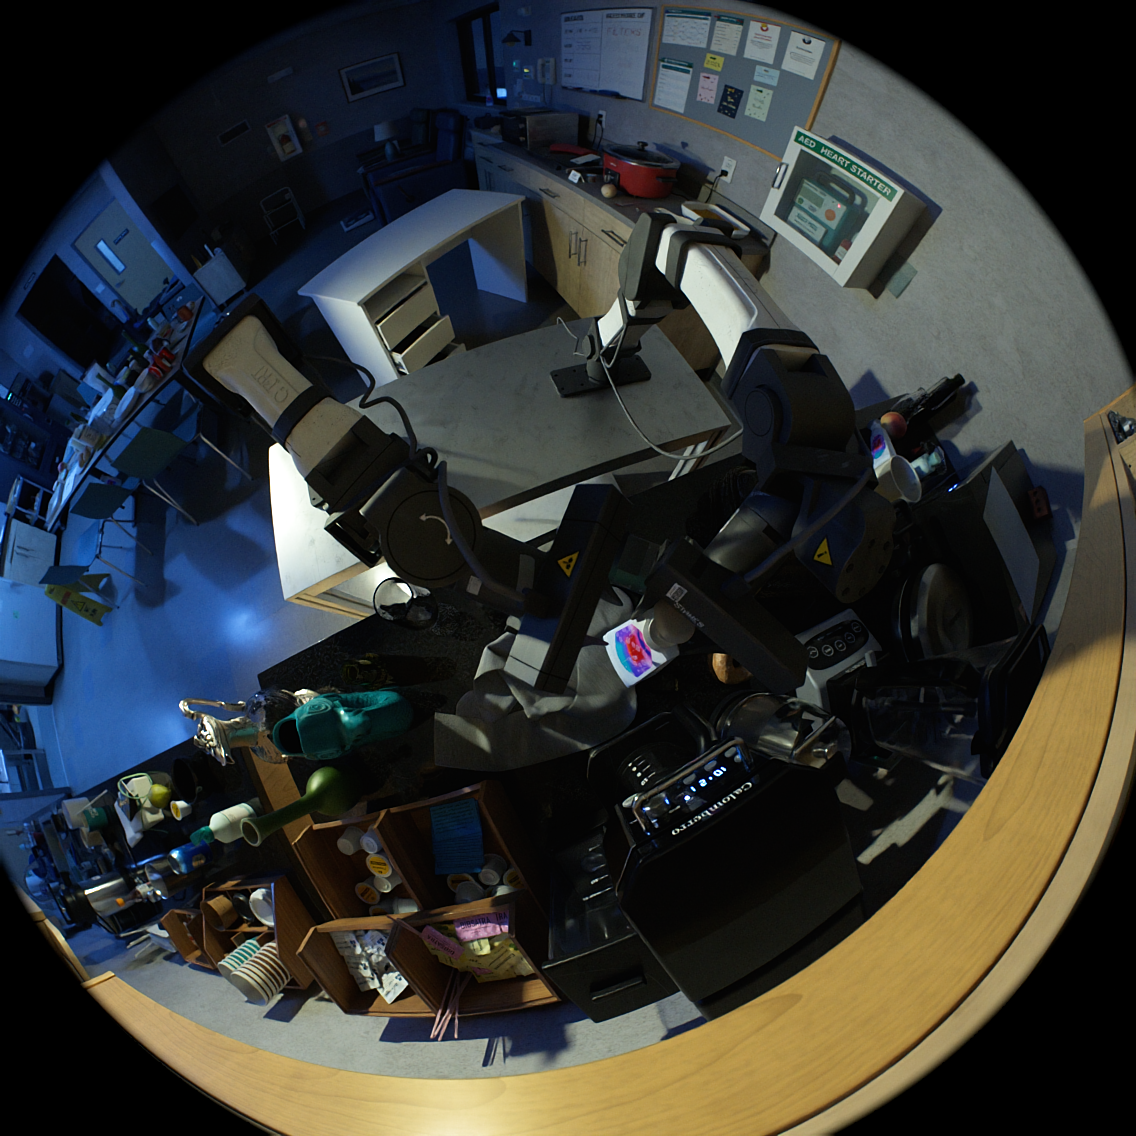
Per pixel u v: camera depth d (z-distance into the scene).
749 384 0.215
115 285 1.333
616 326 0.452
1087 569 0.076
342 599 0.787
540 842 0.544
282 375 0.216
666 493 0.664
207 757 0.559
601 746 0.555
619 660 0.432
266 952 0.341
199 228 1.521
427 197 1.917
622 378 0.667
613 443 0.647
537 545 0.646
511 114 0.940
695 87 0.471
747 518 0.256
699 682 0.596
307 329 1.961
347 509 0.228
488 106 1.438
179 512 1.685
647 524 0.652
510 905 0.349
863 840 0.336
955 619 0.395
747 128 0.517
